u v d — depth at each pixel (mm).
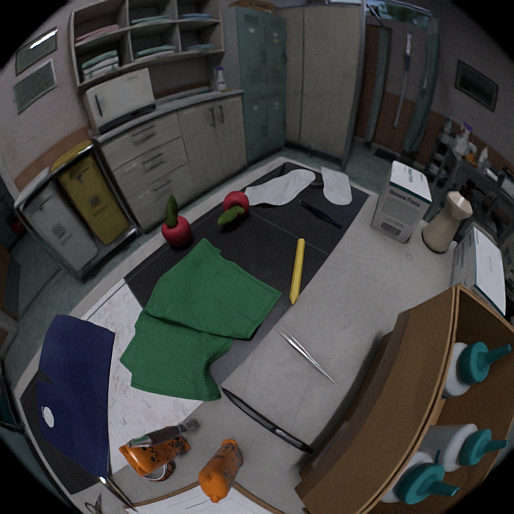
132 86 722
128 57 634
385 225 337
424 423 58
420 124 1349
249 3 696
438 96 1261
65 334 221
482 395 79
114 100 698
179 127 1121
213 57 1153
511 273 578
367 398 127
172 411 177
